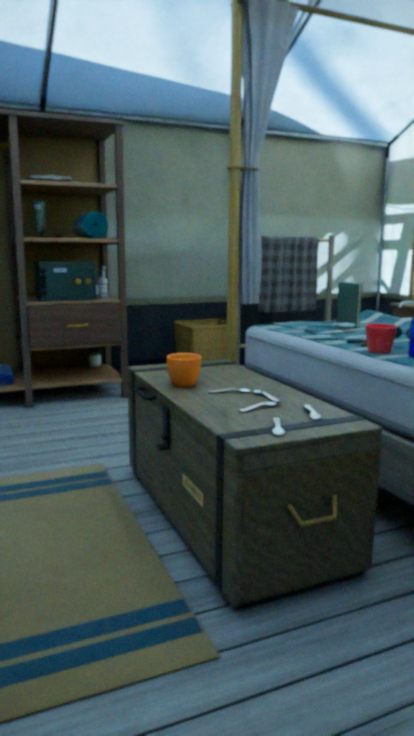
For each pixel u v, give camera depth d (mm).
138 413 2063
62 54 3044
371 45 3353
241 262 2596
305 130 4131
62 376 3401
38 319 3085
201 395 1745
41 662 1194
